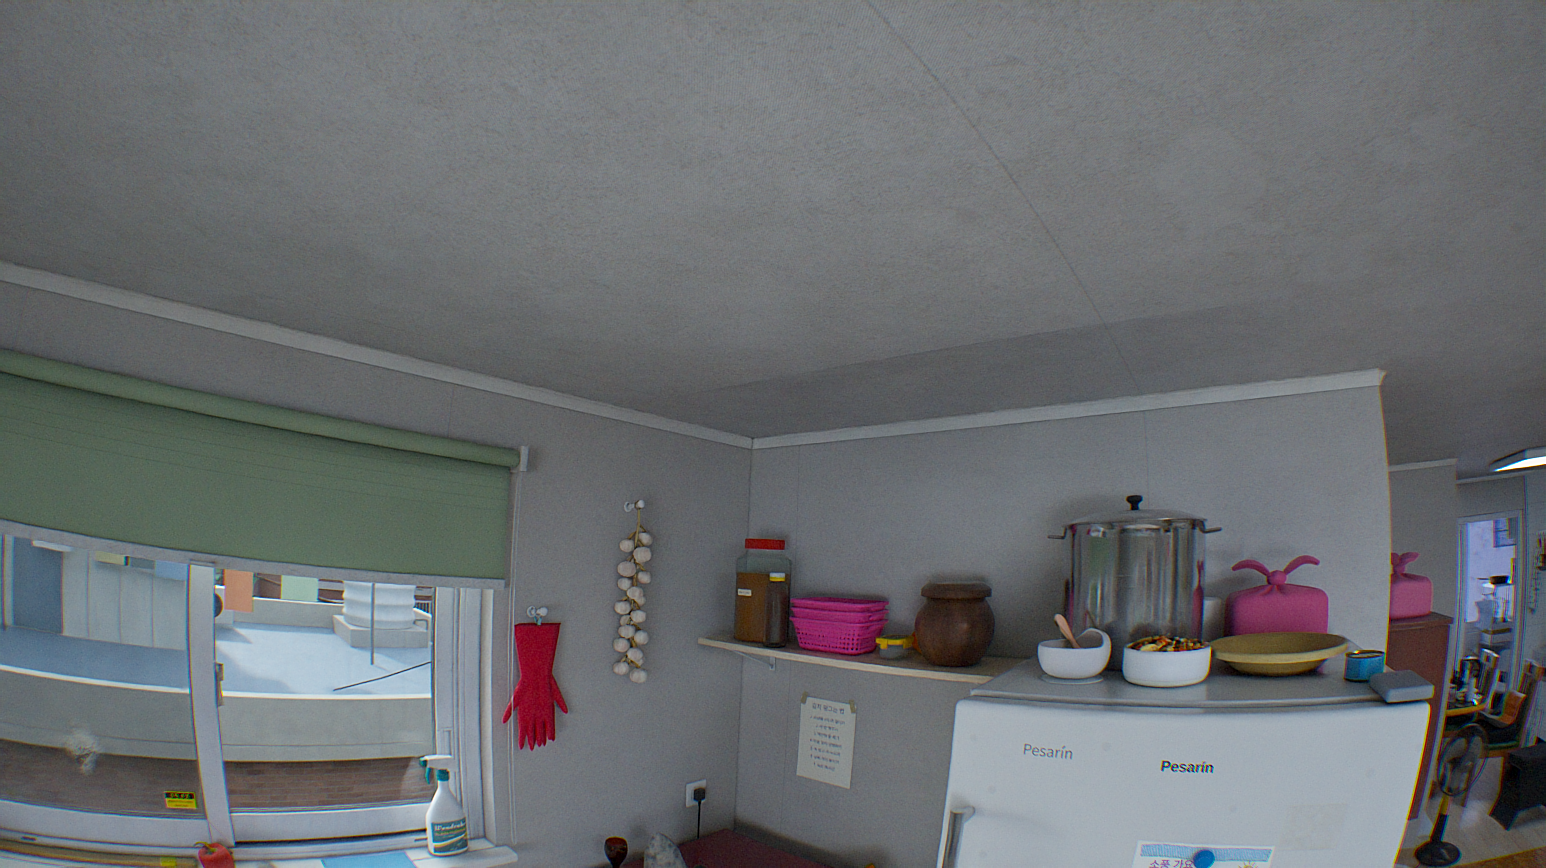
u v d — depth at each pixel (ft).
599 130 1.784
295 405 3.642
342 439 3.864
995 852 2.378
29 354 2.111
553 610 5.083
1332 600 3.055
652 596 5.895
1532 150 0.656
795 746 6.064
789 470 6.725
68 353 2.350
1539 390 2.383
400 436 4.069
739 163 1.963
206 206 1.938
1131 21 1.089
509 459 4.727
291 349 3.631
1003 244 2.351
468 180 2.034
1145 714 2.113
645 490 5.955
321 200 2.057
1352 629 2.886
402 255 2.618
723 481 6.749
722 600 6.582
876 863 5.157
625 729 5.475
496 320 3.524
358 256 2.593
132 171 1.549
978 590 4.537
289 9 1.072
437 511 4.357
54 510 2.202
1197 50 1.104
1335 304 2.238
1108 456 4.535
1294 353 3.003
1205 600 3.333
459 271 2.827
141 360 2.779
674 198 2.201
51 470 2.206
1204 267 2.228
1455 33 0.561
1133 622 2.988
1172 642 2.537
